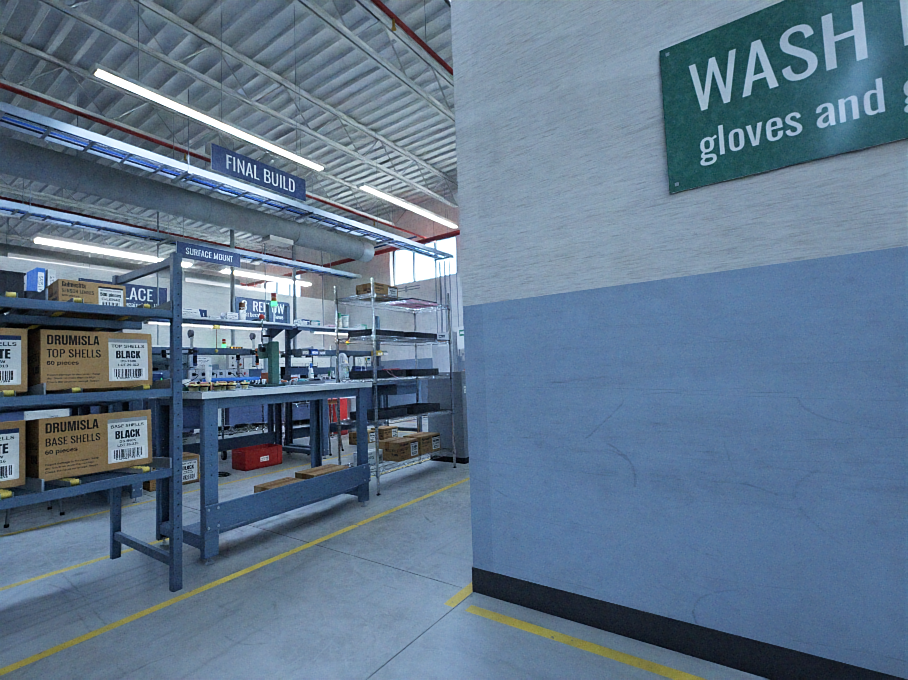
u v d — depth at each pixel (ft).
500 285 6.074
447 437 14.969
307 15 14.701
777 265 4.332
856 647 3.929
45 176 16.324
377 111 20.169
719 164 4.601
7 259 19.644
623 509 5.079
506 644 4.955
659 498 4.868
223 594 6.360
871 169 3.965
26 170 15.866
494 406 6.072
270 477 13.688
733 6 4.607
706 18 4.745
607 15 5.349
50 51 15.787
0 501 5.106
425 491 11.404
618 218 5.205
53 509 11.076
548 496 5.594
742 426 4.456
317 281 37.821
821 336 4.128
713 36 4.666
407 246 26.039
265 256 27.335
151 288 24.227
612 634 5.063
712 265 4.646
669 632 4.760
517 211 5.960
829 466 4.068
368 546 7.919
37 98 13.539
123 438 6.544
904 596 3.768
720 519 4.539
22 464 5.631
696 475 4.673
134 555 7.923
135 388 6.506
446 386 15.055
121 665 4.849
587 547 5.298
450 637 5.125
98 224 20.423
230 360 24.473
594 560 5.247
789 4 4.305
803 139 4.213
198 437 23.937
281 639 5.214
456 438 14.761
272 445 16.199
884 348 3.883
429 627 5.348
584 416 5.365
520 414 5.847
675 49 4.872
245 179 12.417
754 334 4.421
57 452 5.921
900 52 3.851
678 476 4.769
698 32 4.785
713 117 4.645
